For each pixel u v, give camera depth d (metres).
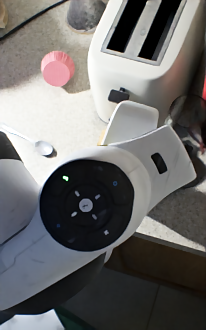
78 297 1.773
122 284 1.771
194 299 1.720
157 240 0.911
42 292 0.411
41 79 1.053
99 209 0.366
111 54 0.826
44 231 0.372
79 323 1.304
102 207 0.366
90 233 0.364
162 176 0.500
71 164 0.371
